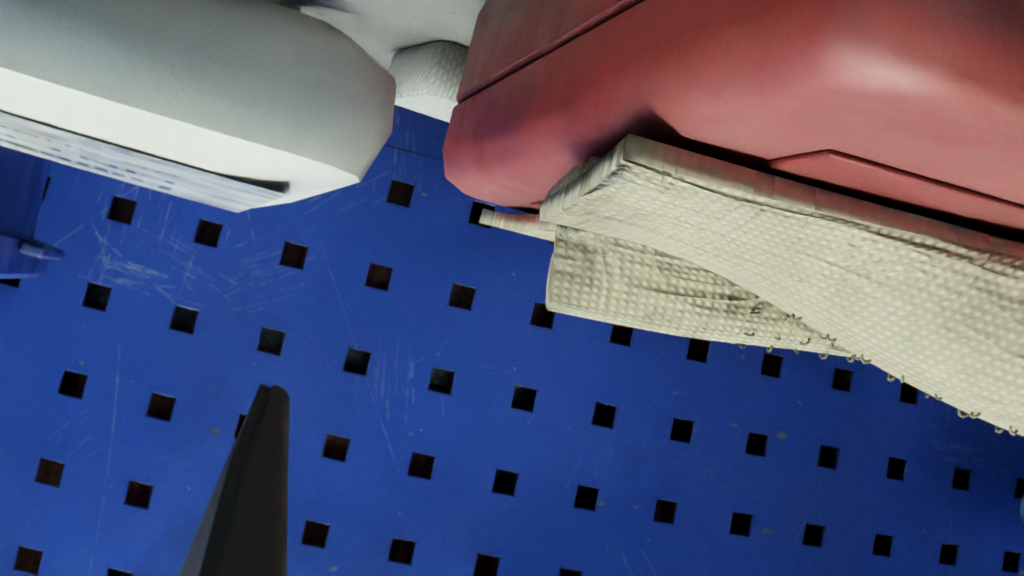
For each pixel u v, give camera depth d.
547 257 0.550
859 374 0.587
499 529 0.514
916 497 0.582
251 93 0.176
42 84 0.165
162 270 0.493
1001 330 0.210
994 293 0.207
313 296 0.511
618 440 0.541
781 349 0.576
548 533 0.521
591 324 0.549
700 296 0.265
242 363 0.495
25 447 0.457
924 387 0.231
